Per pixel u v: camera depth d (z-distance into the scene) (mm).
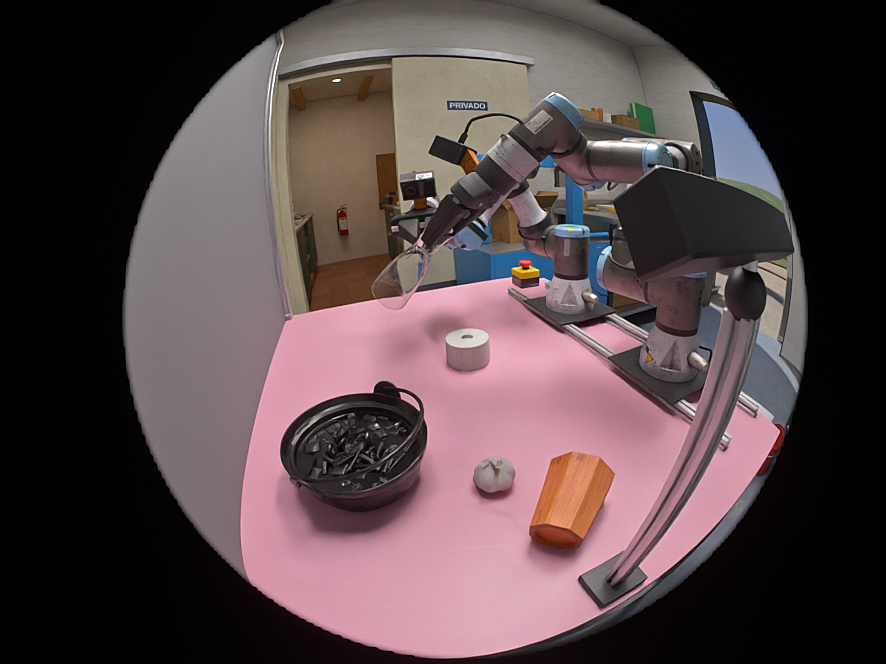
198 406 319
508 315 917
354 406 489
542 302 916
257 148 720
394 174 5303
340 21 1499
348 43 1641
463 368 670
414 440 432
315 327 921
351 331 881
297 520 339
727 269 4188
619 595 207
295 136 4523
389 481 336
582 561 279
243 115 541
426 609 236
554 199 1969
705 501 299
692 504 305
